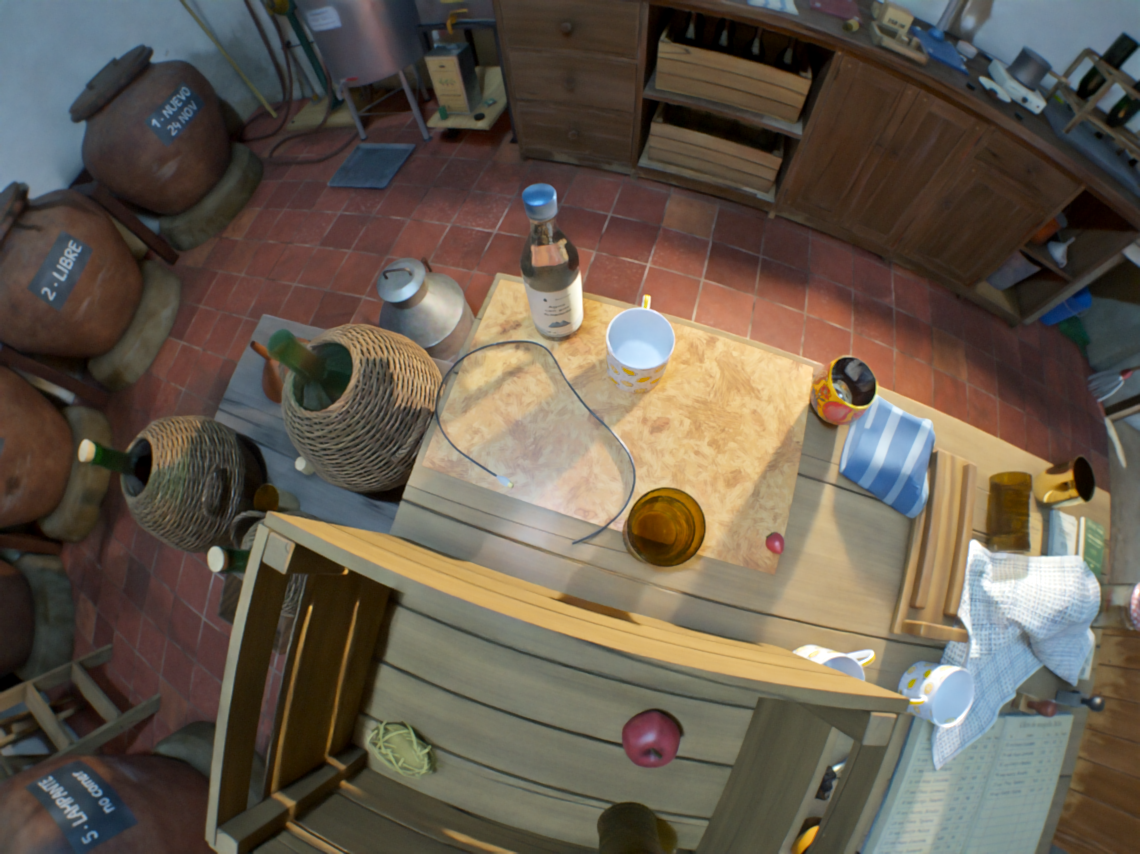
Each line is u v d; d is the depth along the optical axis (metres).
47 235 0.872
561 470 0.570
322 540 0.284
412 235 1.649
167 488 0.663
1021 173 0.836
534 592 0.441
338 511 0.953
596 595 0.528
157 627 1.245
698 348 0.608
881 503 0.537
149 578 1.302
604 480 0.565
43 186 1.047
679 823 0.426
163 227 1.647
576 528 0.551
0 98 0.688
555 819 0.435
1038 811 0.343
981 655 0.428
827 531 0.533
